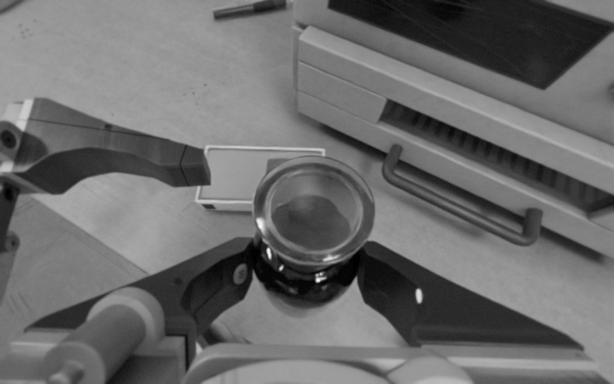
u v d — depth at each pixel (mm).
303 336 236
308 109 287
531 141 189
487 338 67
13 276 980
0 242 111
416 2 172
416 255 270
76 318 69
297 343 234
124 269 1005
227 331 801
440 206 240
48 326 66
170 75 360
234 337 799
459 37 177
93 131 124
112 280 987
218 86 355
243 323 239
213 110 337
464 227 284
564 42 152
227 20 411
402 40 197
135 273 1000
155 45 383
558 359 61
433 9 171
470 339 66
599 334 246
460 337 67
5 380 54
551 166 197
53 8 408
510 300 255
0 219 112
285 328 238
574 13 140
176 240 267
